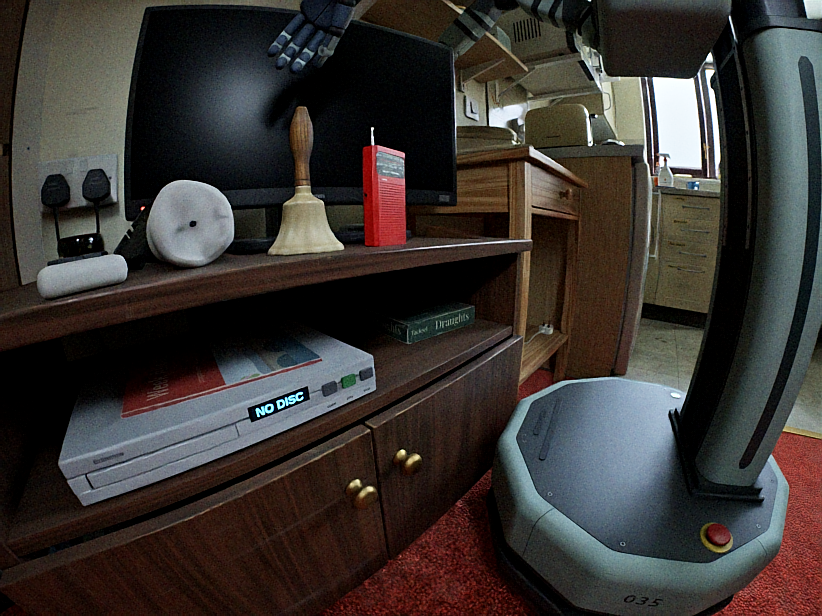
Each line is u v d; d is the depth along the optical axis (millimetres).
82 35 224
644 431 423
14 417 136
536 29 912
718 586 150
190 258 203
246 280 200
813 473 353
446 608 351
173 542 162
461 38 580
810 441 450
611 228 932
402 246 342
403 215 377
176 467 189
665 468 332
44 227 278
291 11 337
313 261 238
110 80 298
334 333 561
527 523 314
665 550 211
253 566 220
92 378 236
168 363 286
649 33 231
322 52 291
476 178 662
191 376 262
